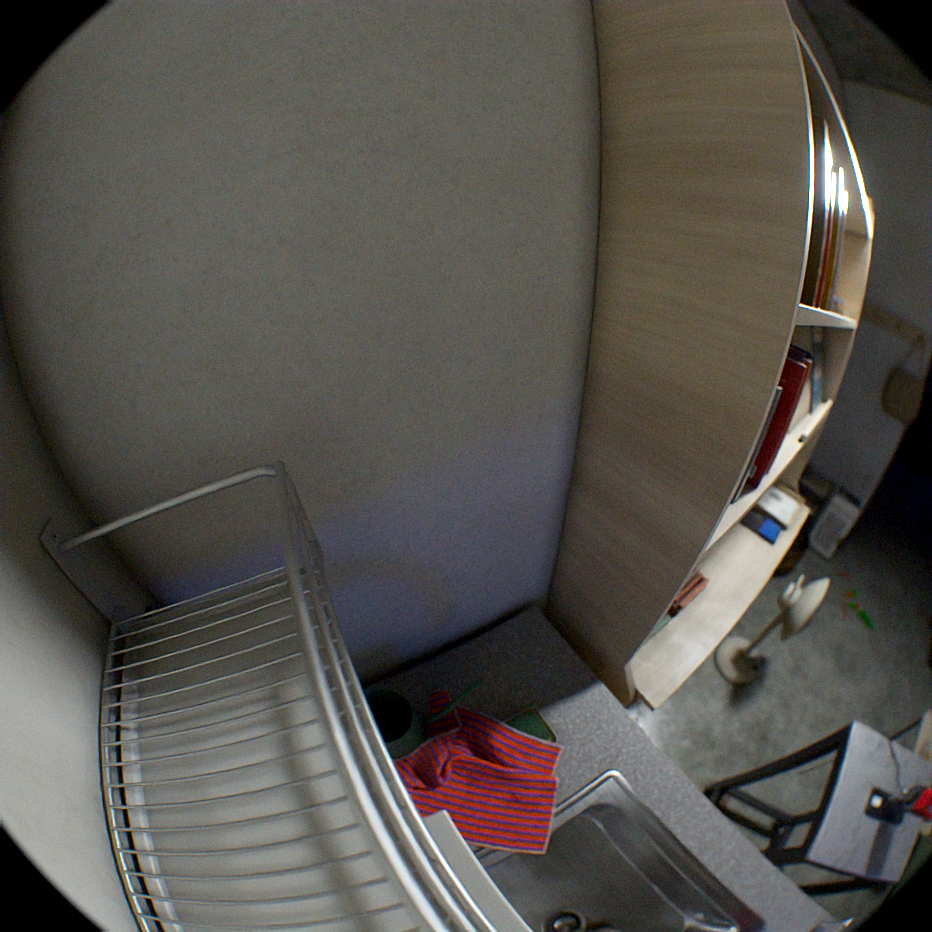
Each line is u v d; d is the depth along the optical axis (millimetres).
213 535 314
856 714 809
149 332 195
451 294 325
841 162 217
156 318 193
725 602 734
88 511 214
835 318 349
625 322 383
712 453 334
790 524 928
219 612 266
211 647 235
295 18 94
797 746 840
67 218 94
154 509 203
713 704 1155
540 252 345
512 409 444
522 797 408
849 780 255
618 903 280
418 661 663
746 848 236
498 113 233
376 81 172
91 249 126
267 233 212
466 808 399
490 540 562
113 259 145
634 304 361
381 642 563
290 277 242
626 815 363
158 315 193
